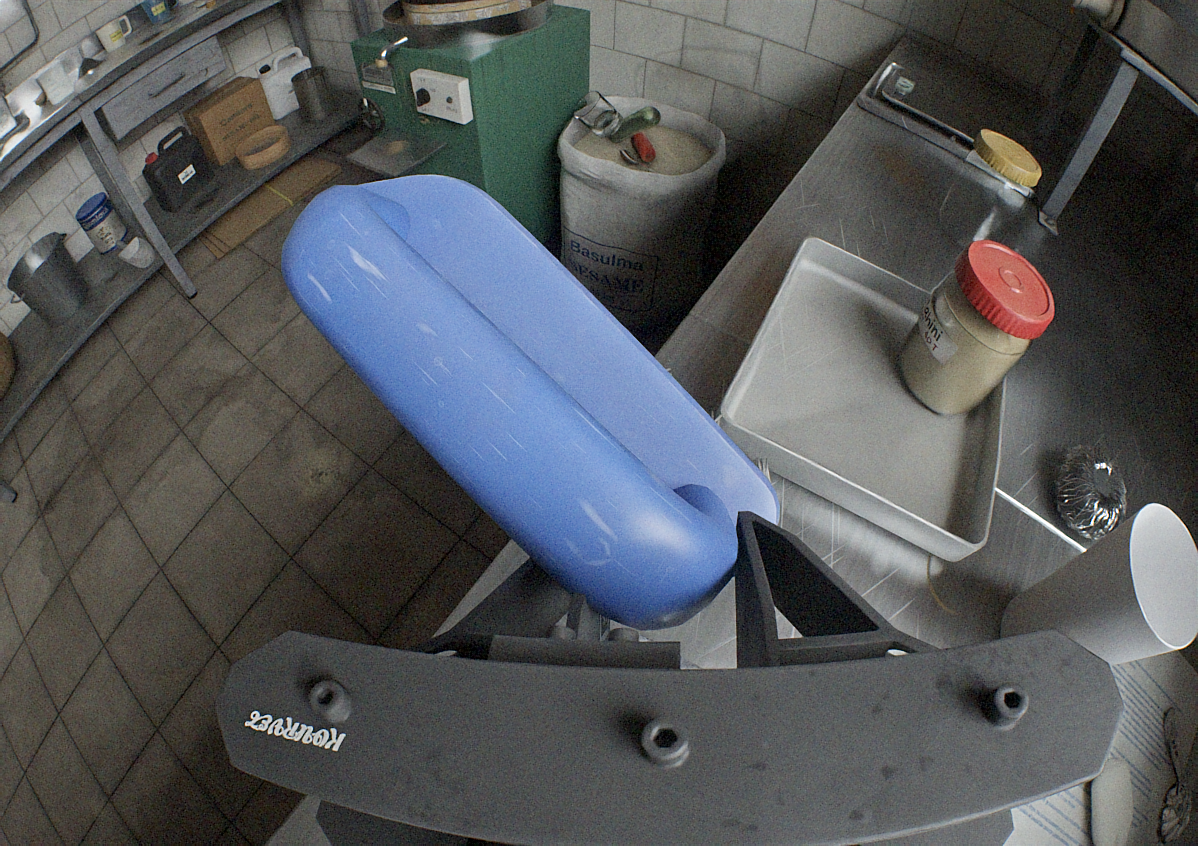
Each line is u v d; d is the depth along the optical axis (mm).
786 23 948
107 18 1040
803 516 296
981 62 748
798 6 900
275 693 54
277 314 1533
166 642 998
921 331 309
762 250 410
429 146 1126
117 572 1073
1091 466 274
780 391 336
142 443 1281
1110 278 440
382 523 1197
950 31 742
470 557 1164
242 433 1310
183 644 1002
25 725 782
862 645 84
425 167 1252
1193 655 219
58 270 1172
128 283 1365
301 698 54
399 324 95
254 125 1726
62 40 933
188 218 1527
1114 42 296
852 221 439
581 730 50
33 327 1285
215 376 1408
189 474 1238
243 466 1259
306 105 1748
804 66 1007
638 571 89
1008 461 314
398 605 1100
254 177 1630
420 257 103
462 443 93
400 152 1117
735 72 1118
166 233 1491
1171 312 425
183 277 1507
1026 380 352
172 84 1101
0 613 936
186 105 1574
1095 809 173
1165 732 192
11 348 1168
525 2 992
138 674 943
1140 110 560
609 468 90
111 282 1375
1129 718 207
